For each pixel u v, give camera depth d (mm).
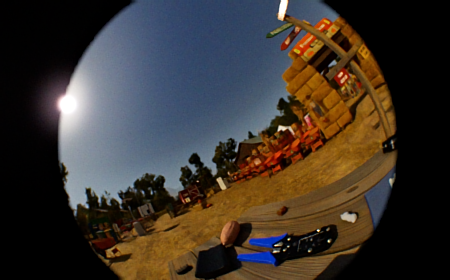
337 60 19776
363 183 91
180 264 182
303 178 1976
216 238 332
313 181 1522
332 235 77
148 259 903
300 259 81
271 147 6957
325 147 2473
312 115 2875
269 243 168
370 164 94
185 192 9130
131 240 2180
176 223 4054
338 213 109
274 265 98
